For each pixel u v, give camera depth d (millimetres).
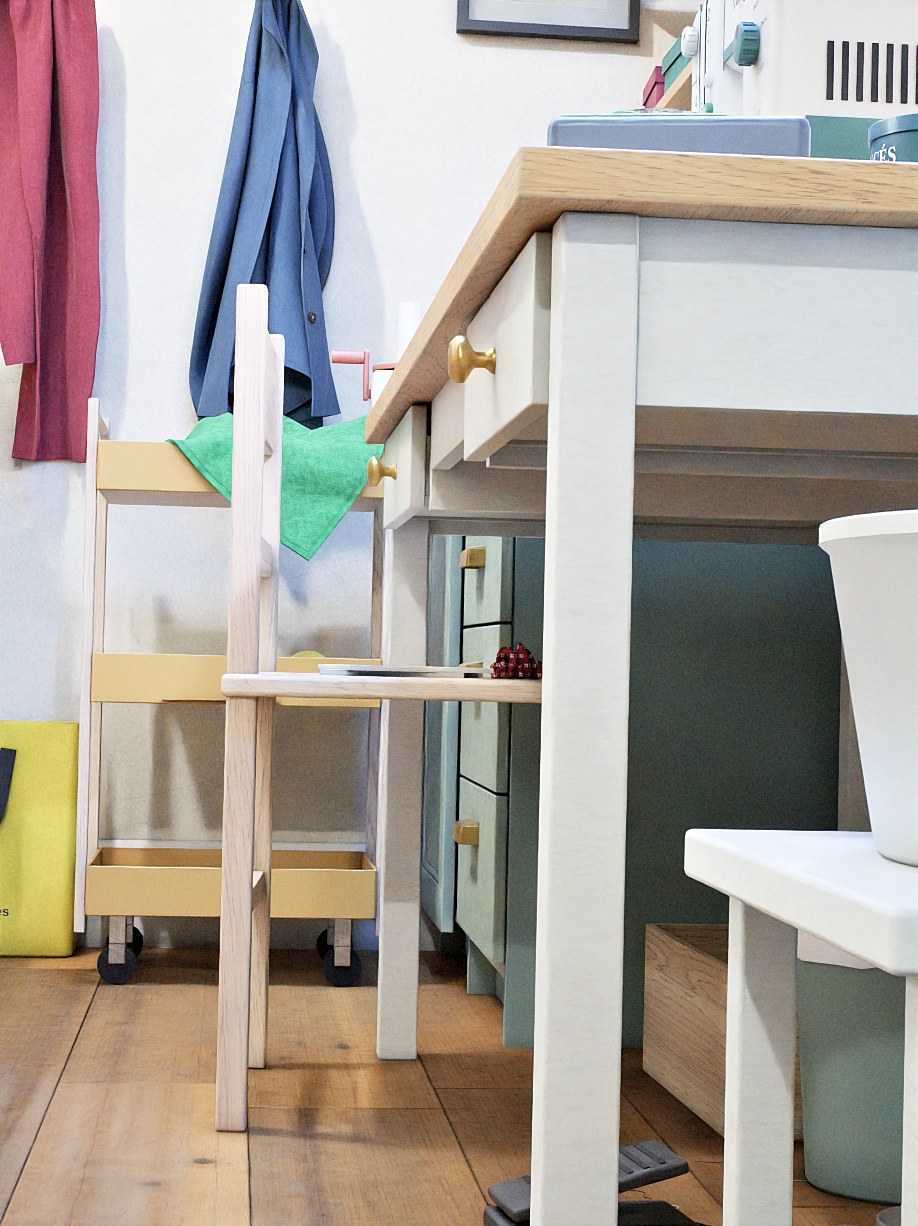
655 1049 2597
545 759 1329
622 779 1312
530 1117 2371
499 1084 2552
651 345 1329
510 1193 1855
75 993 3158
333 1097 2453
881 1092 2013
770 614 2844
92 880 3222
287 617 3720
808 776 2844
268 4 3585
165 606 3701
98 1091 2456
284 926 3693
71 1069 2582
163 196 3715
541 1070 1312
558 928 1307
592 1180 1305
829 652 2850
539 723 2813
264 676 2263
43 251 3591
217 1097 2261
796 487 2317
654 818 2824
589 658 1312
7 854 3511
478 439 1650
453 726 3253
